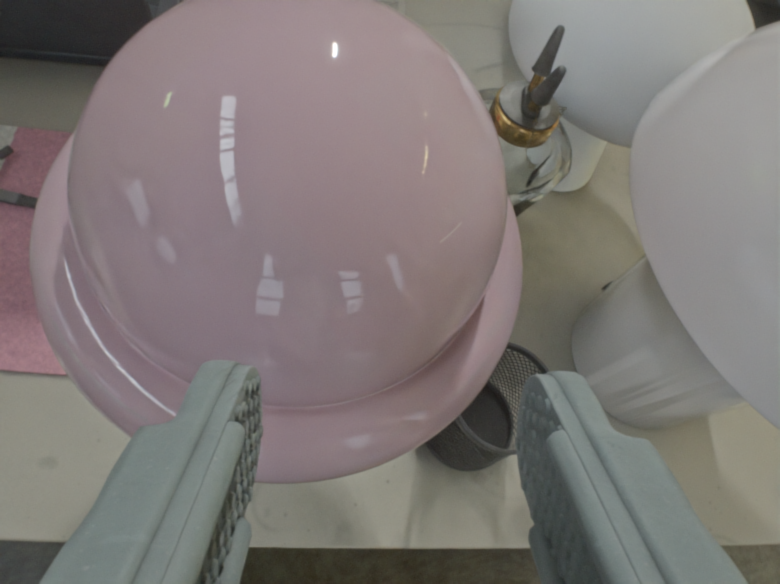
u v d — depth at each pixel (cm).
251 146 17.0
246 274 17.5
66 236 23.6
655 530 7.4
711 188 26.8
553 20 42.9
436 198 19.1
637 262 45.5
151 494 7.6
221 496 8.0
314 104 17.4
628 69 41.0
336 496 43.3
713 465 50.7
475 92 22.7
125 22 49.7
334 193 17.4
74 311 22.4
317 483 43.4
